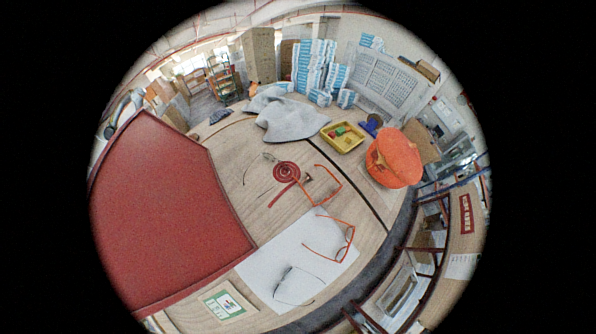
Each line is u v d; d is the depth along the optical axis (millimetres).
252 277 241
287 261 265
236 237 239
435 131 888
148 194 80
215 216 222
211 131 449
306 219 309
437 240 790
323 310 661
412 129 228
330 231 297
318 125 431
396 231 966
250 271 248
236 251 203
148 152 94
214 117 462
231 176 352
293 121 388
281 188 341
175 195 141
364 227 300
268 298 217
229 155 385
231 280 231
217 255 152
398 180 239
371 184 356
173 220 111
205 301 177
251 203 321
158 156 123
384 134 231
